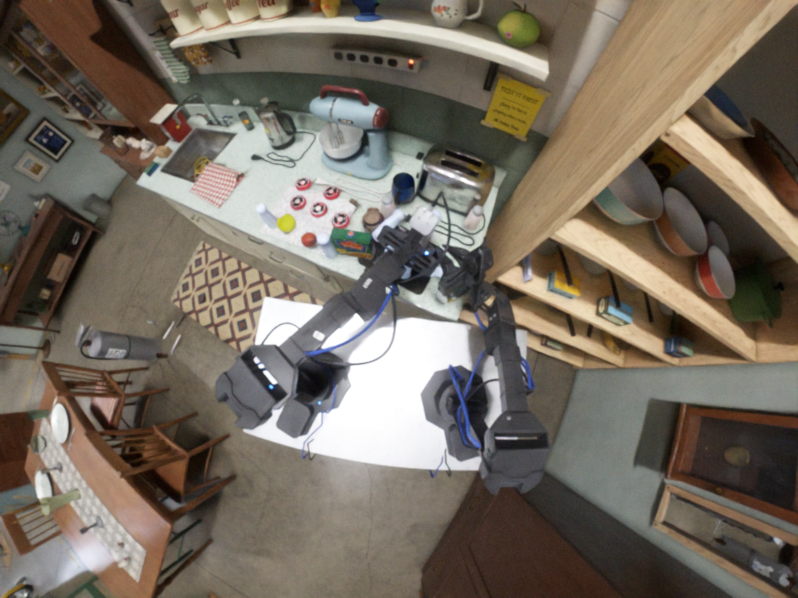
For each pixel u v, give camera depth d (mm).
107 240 1973
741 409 391
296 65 746
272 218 856
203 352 1634
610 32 300
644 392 893
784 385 280
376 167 943
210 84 930
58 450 678
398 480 1389
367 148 991
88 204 1867
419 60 588
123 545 556
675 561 319
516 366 401
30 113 912
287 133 981
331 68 729
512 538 711
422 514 1304
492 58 384
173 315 1717
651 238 513
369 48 612
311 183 980
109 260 1891
